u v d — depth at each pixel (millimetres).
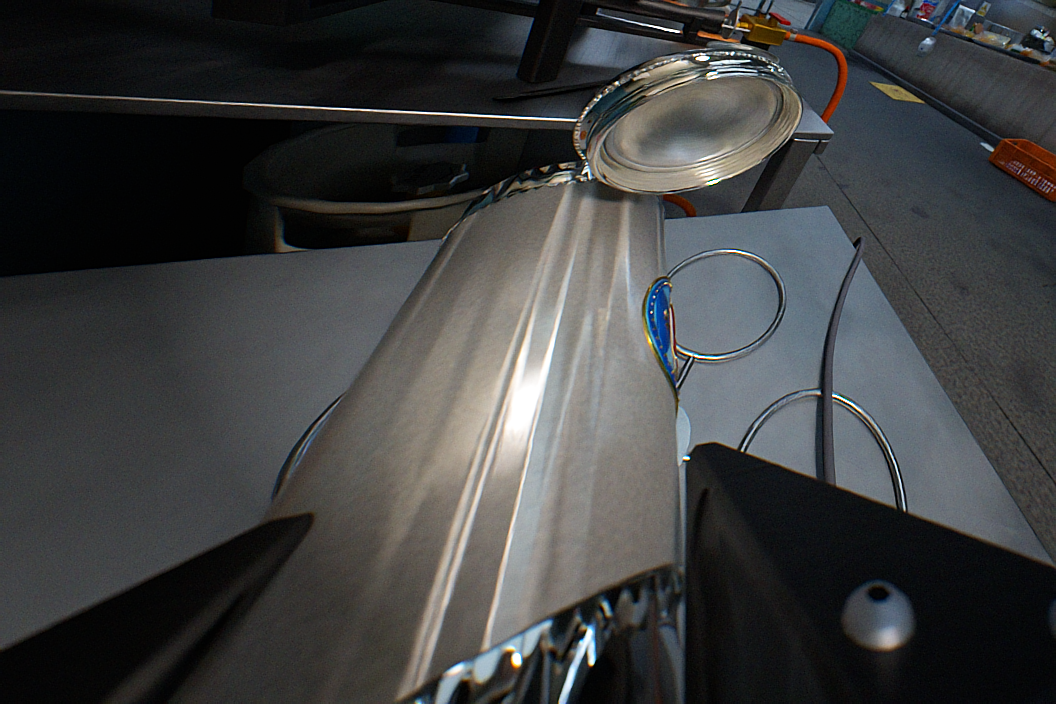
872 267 1171
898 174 1892
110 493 100
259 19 199
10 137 410
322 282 161
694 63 92
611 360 63
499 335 61
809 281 244
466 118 242
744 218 284
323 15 227
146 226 586
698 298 208
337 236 400
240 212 755
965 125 3223
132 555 93
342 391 131
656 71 88
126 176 534
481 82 284
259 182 301
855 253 285
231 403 121
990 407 845
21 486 97
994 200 1946
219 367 128
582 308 69
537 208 89
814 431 163
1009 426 816
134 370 121
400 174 394
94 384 116
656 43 528
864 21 5324
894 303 1055
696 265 229
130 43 210
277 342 138
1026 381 941
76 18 216
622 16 618
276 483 108
